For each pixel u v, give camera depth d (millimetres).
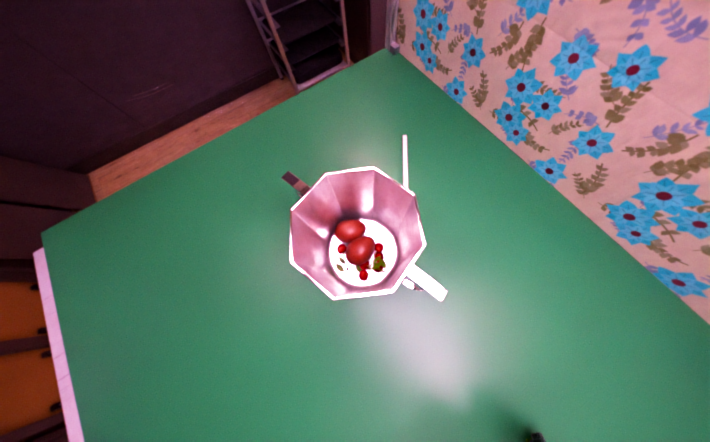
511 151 667
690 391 458
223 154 687
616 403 455
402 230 466
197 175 664
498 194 620
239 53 1627
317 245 460
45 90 1218
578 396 460
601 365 478
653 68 359
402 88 763
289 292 545
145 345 512
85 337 520
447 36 628
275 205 625
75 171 1584
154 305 541
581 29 401
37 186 1332
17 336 1027
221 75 1669
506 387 469
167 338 516
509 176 639
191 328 522
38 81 1180
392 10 703
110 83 1350
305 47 1611
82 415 468
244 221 611
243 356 500
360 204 488
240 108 1823
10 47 1050
